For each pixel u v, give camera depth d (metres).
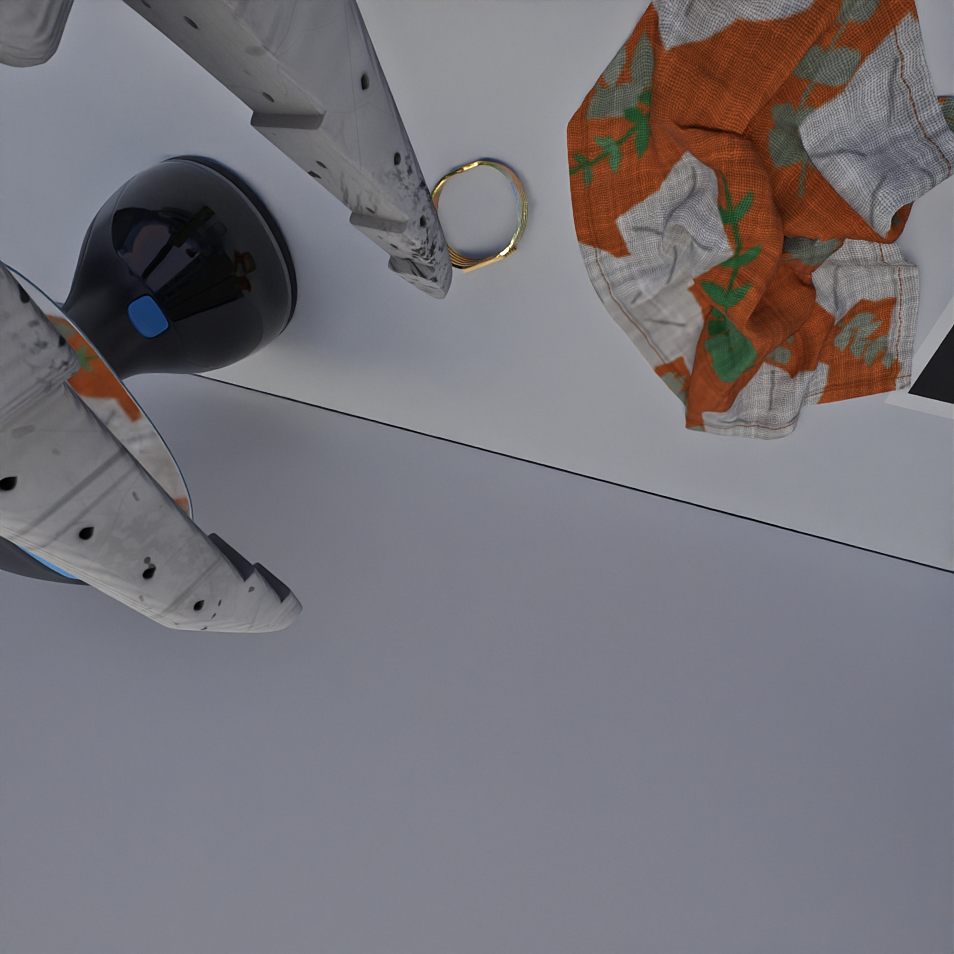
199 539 0.078
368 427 0.468
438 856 0.262
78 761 0.275
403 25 0.297
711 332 0.339
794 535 0.430
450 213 0.351
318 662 0.322
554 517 0.418
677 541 0.414
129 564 0.071
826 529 0.425
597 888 0.260
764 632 0.366
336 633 0.336
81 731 0.284
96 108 0.367
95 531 0.066
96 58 0.347
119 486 0.066
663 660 0.345
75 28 0.340
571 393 0.409
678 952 0.247
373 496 0.415
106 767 0.274
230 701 0.302
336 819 0.269
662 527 0.422
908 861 0.281
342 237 0.379
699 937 0.251
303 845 0.260
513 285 0.369
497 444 0.455
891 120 0.264
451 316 0.395
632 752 0.304
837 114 0.269
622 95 0.288
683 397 0.386
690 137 0.271
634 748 0.306
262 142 0.353
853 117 0.269
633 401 0.400
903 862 0.280
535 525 0.411
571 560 0.392
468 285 0.377
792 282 0.311
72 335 0.200
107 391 0.210
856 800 0.299
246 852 0.256
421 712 0.308
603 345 0.379
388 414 0.465
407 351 0.422
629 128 0.296
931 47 0.252
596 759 0.300
